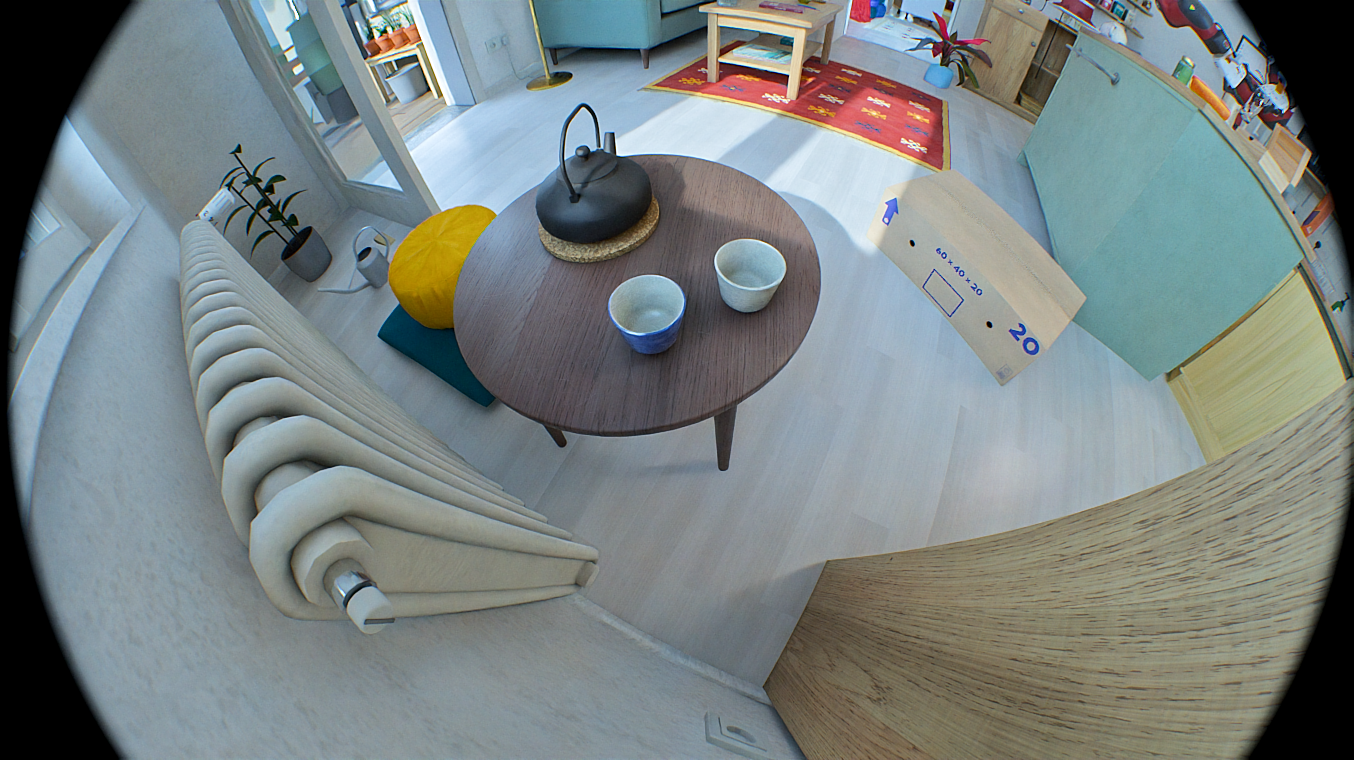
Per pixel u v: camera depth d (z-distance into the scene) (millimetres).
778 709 462
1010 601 194
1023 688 133
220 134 575
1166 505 96
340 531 121
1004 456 761
